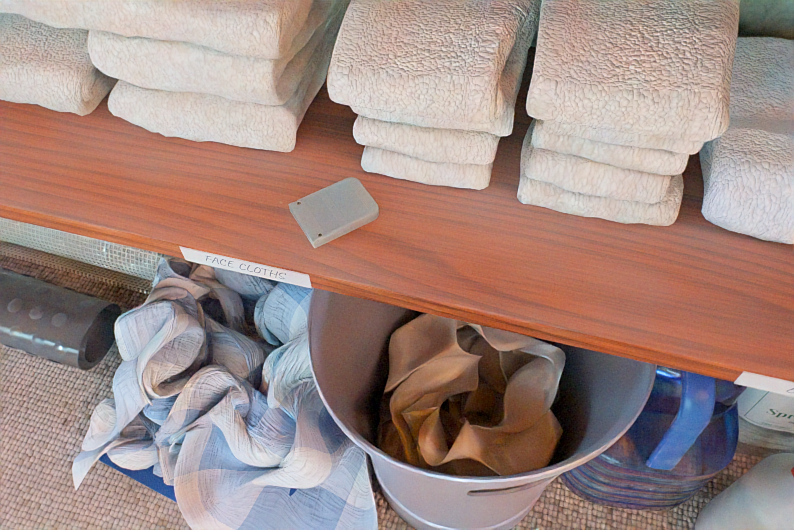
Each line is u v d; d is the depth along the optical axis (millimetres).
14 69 547
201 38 459
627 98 388
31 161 545
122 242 514
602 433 505
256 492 734
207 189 524
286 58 500
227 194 520
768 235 464
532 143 496
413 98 426
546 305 457
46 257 940
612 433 466
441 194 515
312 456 695
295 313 778
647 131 396
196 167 537
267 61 478
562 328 447
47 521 751
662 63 392
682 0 427
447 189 518
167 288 765
